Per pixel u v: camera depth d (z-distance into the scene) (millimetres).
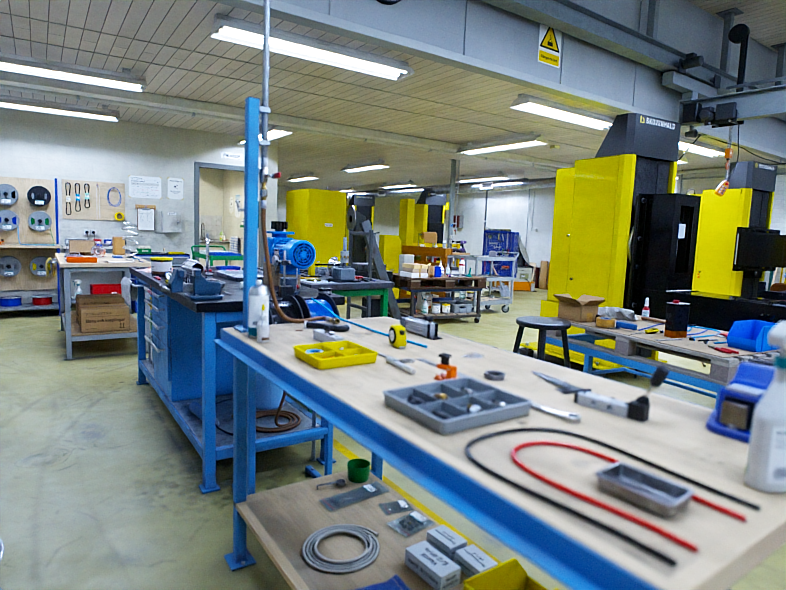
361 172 12590
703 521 683
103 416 3293
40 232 6714
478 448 895
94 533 2055
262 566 1904
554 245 5175
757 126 7185
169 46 4026
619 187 4424
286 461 2775
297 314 2197
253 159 1758
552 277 5207
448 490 825
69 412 3334
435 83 4806
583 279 4779
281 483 2534
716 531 660
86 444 2871
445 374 1357
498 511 736
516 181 11299
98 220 7107
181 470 2621
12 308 6320
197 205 7807
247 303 1805
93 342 5264
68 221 6910
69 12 3432
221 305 2336
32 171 6621
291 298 2257
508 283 11699
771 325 2703
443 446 898
